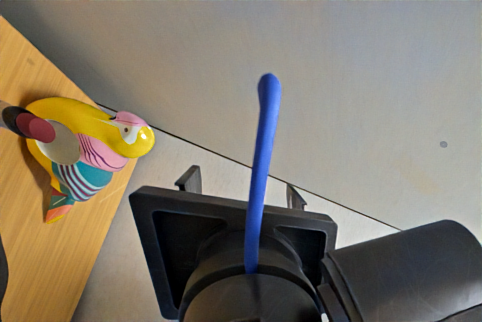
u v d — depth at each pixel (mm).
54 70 258
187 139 395
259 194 86
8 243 266
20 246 277
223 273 102
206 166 405
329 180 384
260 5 185
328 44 197
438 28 166
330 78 224
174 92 301
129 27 235
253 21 197
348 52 198
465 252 98
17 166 254
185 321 90
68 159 274
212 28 212
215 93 283
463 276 96
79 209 321
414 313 90
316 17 181
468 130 232
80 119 248
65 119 246
